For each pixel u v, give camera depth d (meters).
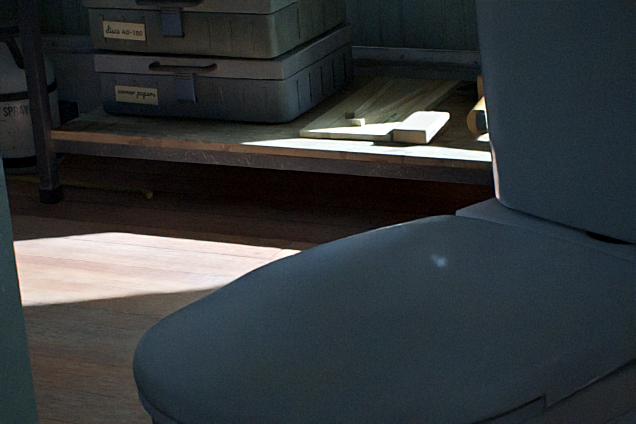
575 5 1.583
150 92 3.251
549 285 1.479
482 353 1.370
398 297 1.475
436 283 1.496
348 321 1.441
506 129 1.704
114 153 3.216
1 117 3.465
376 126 3.067
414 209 3.106
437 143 2.983
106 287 2.860
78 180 3.435
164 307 2.755
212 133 3.153
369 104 3.197
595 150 1.615
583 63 1.595
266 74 3.133
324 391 1.333
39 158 3.283
